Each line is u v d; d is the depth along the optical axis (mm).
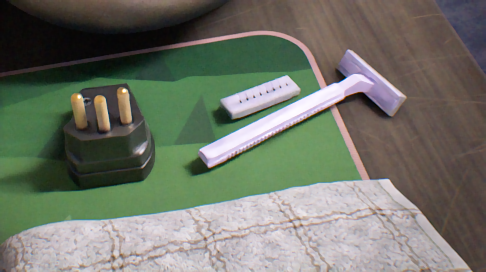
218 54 497
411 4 525
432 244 368
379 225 374
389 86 455
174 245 361
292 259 354
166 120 459
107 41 517
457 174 425
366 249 359
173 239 363
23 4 472
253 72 484
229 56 495
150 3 452
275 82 467
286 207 382
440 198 414
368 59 490
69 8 456
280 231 368
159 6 454
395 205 391
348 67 475
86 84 485
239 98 456
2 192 430
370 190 402
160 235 365
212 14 530
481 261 388
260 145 442
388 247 361
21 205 423
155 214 386
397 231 372
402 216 383
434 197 415
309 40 506
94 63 498
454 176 424
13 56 513
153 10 455
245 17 526
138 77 487
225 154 428
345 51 497
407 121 453
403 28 509
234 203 389
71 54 510
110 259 354
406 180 424
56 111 470
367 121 454
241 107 452
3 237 409
